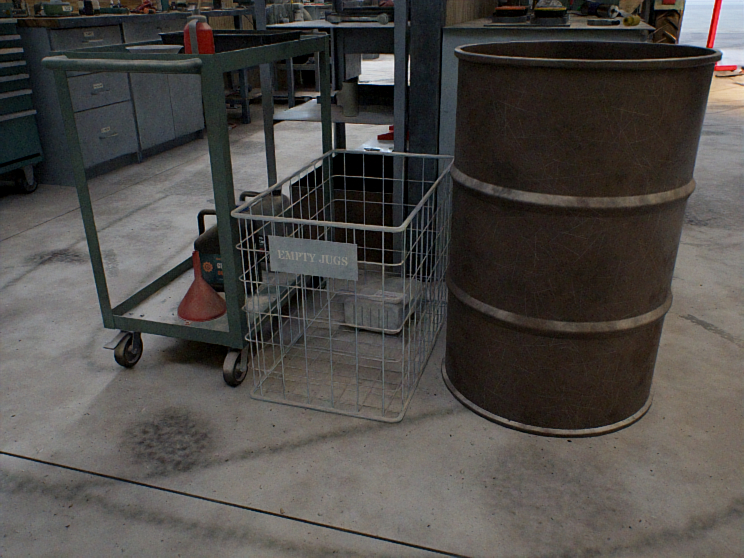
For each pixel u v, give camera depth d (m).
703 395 1.741
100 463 1.509
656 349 1.620
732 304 2.246
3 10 3.208
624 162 1.311
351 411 1.671
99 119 3.797
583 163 1.316
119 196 3.530
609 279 1.418
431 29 2.080
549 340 1.491
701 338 2.028
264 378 1.824
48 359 1.945
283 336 2.064
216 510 1.368
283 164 4.166
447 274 1.736
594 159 1.309
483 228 1.492
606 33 1.957
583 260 1.398
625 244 1.388
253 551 1.266
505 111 1.355
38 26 3.364
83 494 1.415
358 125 5.387
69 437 1.599
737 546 1.267
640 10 8.158
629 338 1.502
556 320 1.466
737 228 2.965
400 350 1.976
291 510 1.366
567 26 2.016
